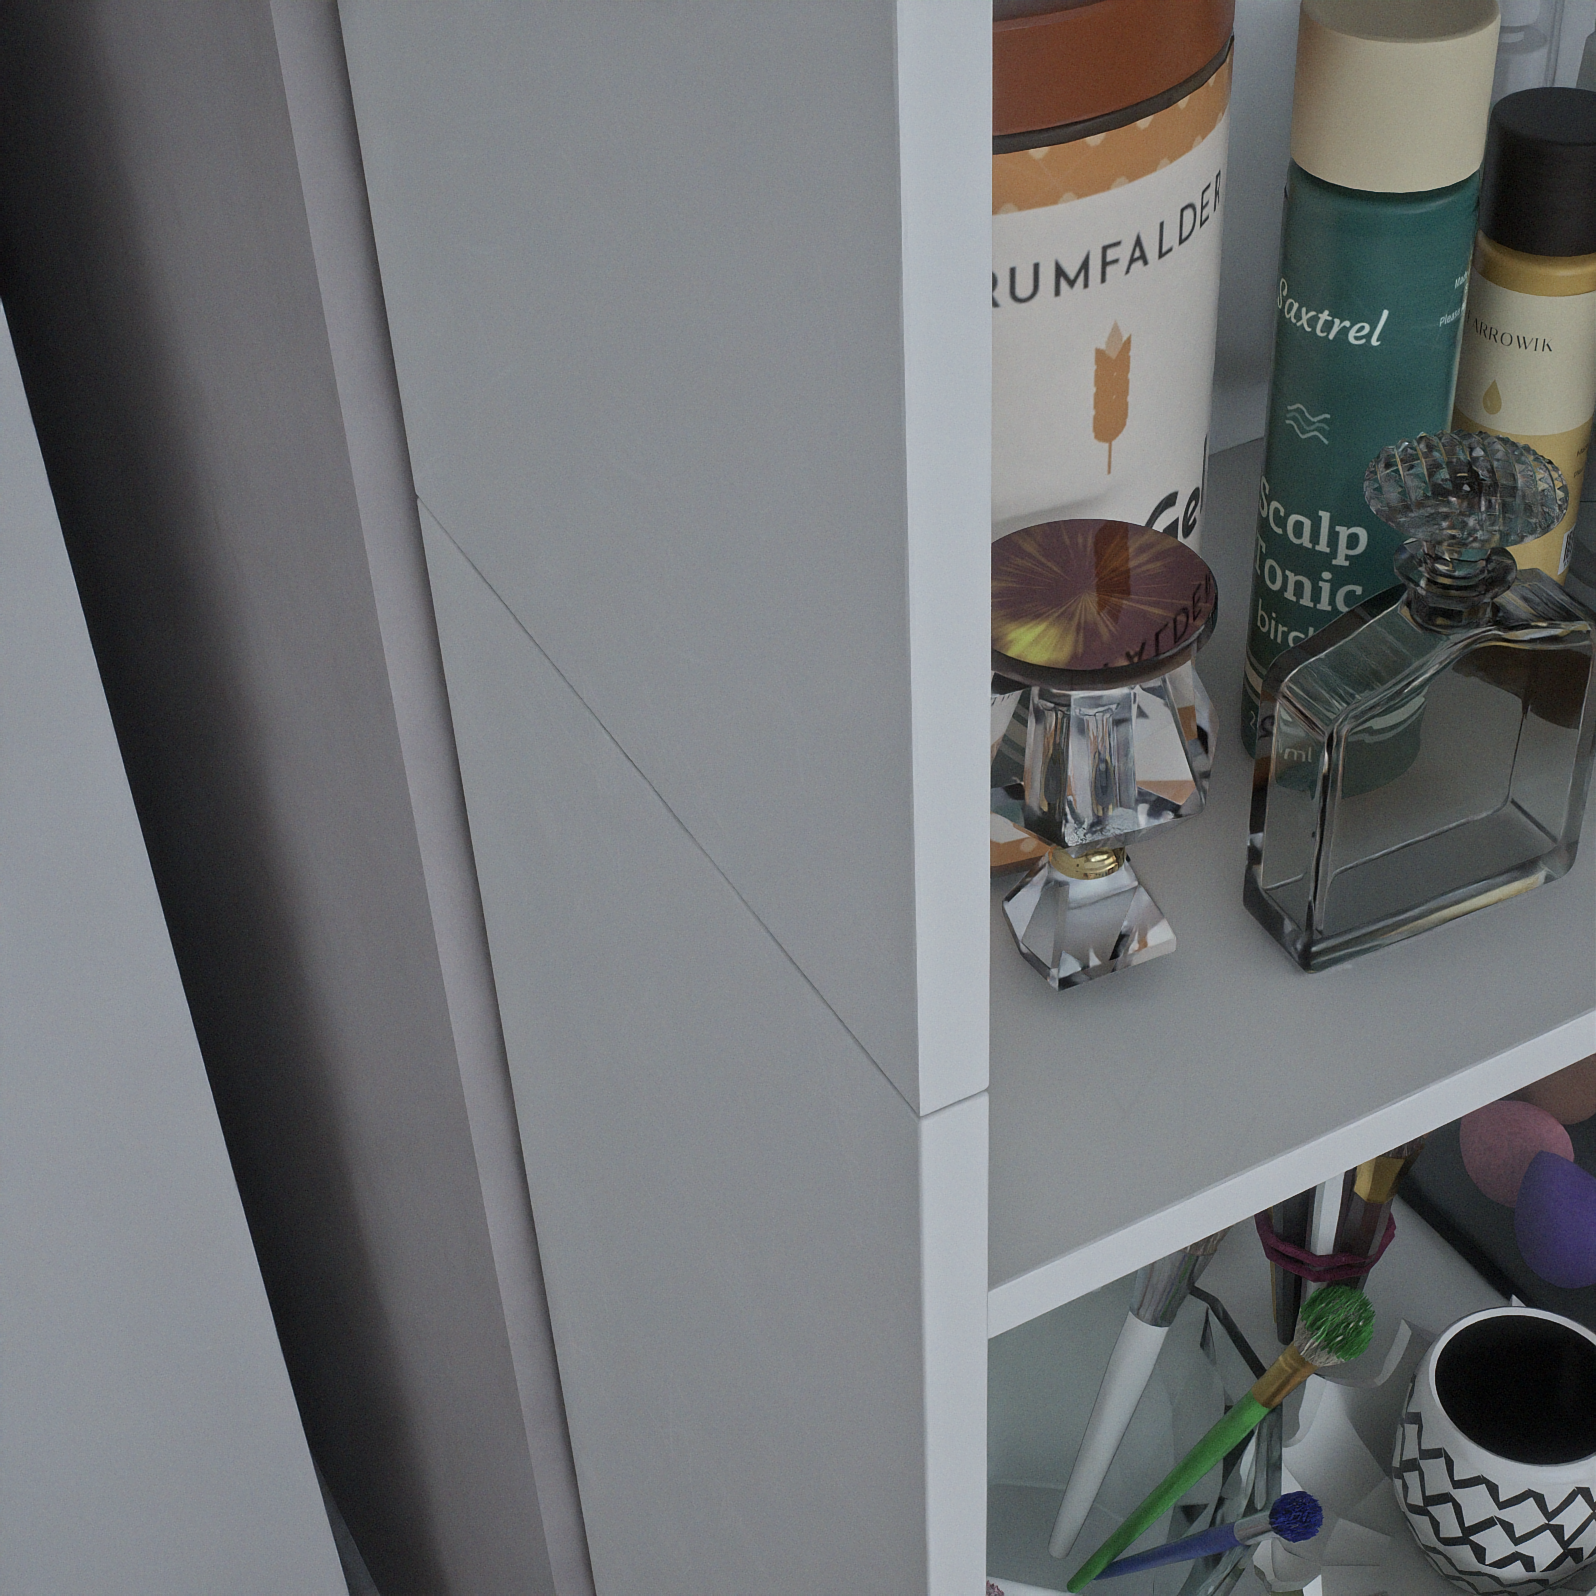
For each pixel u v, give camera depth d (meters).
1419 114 0.536
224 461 0.832
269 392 0.736
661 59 0.424
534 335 0.533
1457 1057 0.576
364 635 0.729
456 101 0.528
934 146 0.362
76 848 0.969
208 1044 1.463
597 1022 0.678
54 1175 1.053
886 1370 0.553
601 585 0.549
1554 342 0.622
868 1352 0.561
